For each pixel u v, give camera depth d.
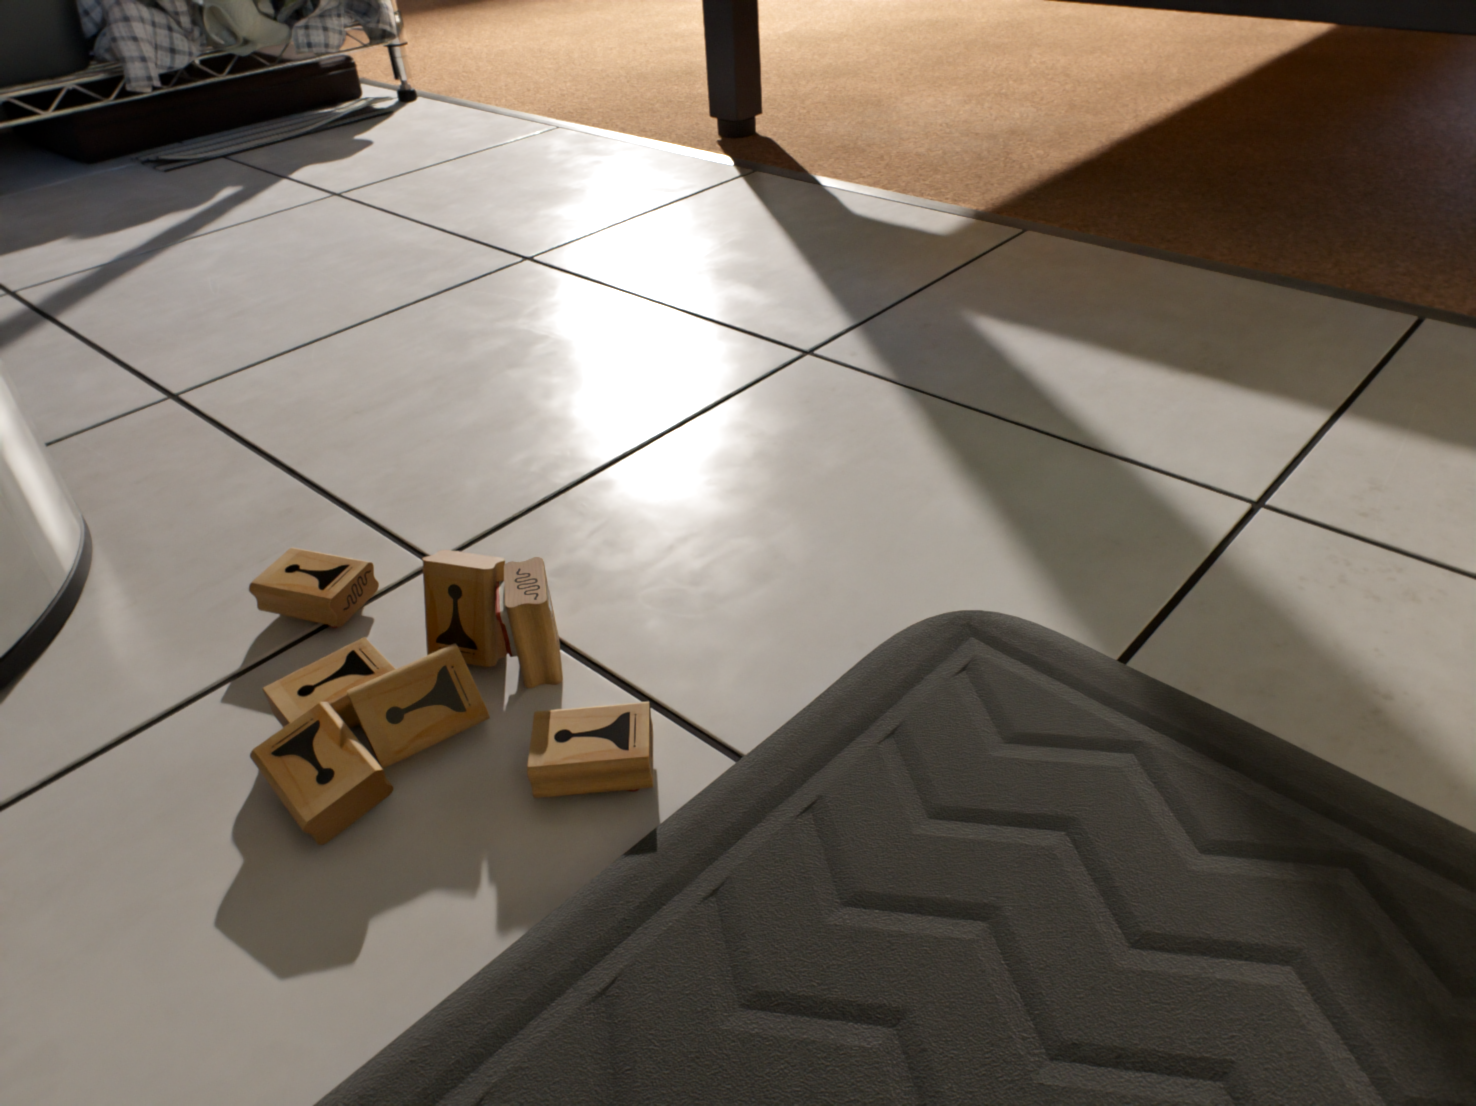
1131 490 0.632
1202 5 0.877
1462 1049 0.344
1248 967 0.371
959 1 1.948
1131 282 0.880
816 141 1.257
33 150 1.391
